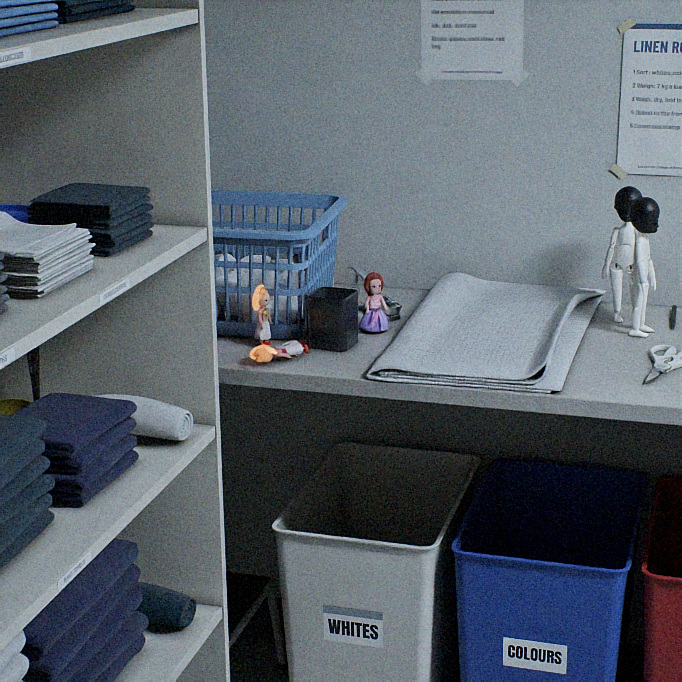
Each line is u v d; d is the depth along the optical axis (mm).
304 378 2464
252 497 3272
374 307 2678
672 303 2849
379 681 2717
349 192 2974
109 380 2448
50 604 2106
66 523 2043
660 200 2793
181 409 2331
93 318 2419
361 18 2853
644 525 3014
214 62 2972
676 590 2468
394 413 3102
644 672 2559
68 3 1932
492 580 2567
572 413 2342
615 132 2778
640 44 2710
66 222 2132
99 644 2195
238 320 2654
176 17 2115
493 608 2587
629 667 3116
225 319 2721
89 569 2220
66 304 1874
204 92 2240
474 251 2935
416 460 3039
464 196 2905
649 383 2400
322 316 2572
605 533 2959
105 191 2174
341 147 2949
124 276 2010
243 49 2945
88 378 2459
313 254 2656
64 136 2328
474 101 2839
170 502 2489
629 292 2868
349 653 2714
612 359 2525
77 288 1951
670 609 2484
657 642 2515
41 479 1998
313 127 2953
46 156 2349
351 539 2617
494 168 2869
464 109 2850
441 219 2934
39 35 1789
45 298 1903
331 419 3151
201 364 2386
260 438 3218
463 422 3061
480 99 2834
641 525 3016
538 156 2836
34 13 1851
